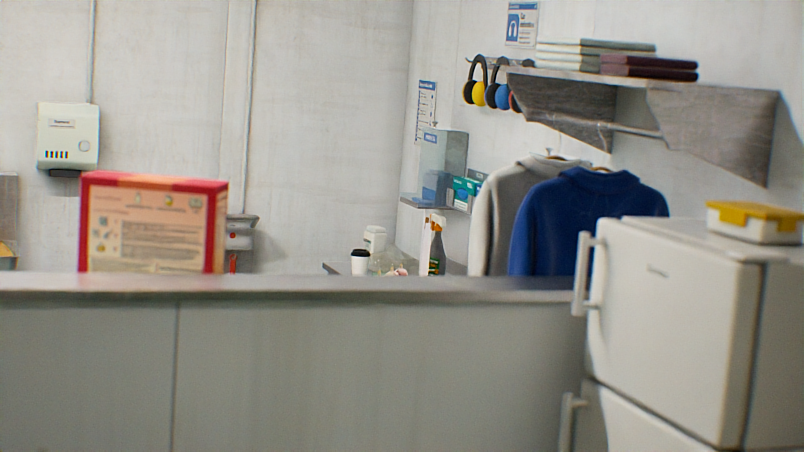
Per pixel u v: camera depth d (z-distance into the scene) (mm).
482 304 2777
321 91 5566
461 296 2717
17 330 2427
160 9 5257
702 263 2352
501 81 4726
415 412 2763
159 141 5348
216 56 5374
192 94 5365
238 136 5467
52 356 2460
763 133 3131
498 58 4586
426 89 5456
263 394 2630
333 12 5525
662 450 2467
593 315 2747
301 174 5597
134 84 5270
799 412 2342
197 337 2559
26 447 2471
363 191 5715
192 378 2569
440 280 2814
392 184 5760
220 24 5357
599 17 4016
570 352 2879
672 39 3603
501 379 2826
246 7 5384
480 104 4721
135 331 2511
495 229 3586
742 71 3277
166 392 2554
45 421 2476
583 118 3488
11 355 2431
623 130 3270
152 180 2737
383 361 2715
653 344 2510
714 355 2307
